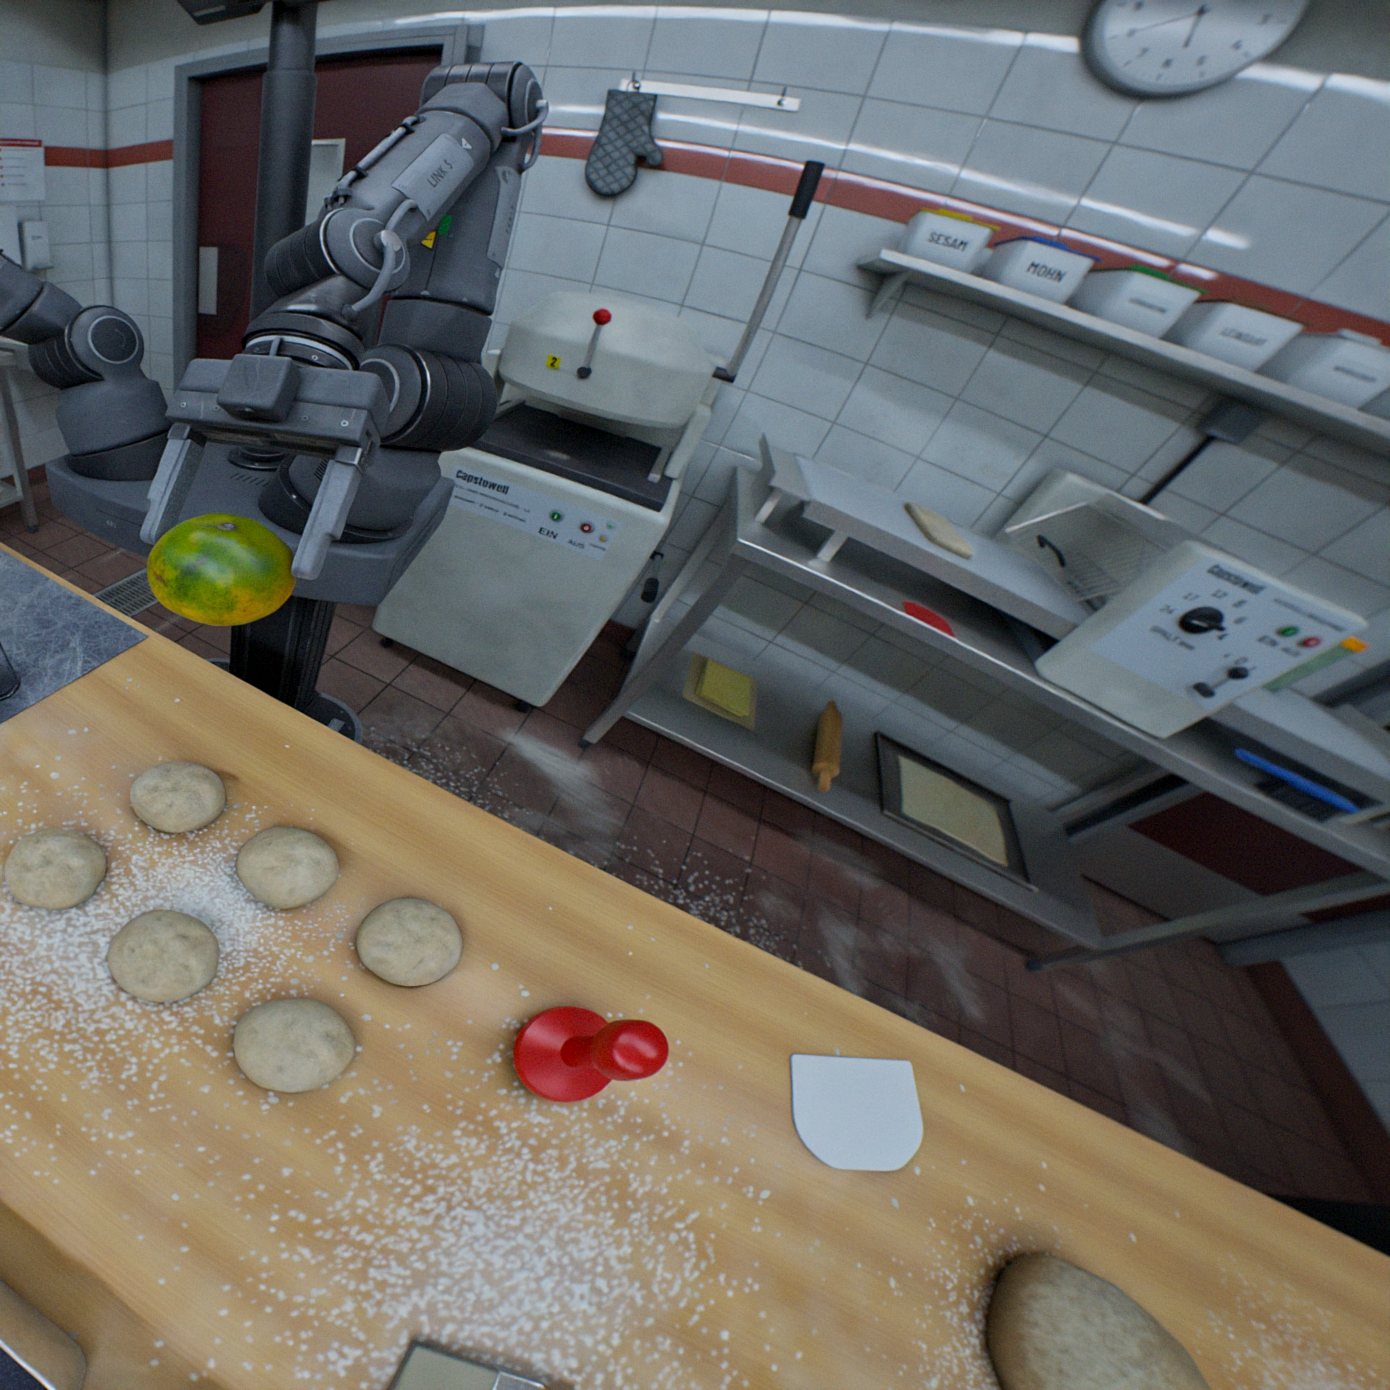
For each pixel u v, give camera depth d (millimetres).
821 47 515
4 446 2465
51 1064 249
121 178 1892
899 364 837
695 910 1042
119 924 331
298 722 481
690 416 1009
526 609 1347
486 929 328
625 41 733
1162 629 388
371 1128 222
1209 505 446
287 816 405
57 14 1247
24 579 633
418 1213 177
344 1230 172
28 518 2255
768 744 1211
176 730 469
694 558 1450
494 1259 150
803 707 1317
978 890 767
